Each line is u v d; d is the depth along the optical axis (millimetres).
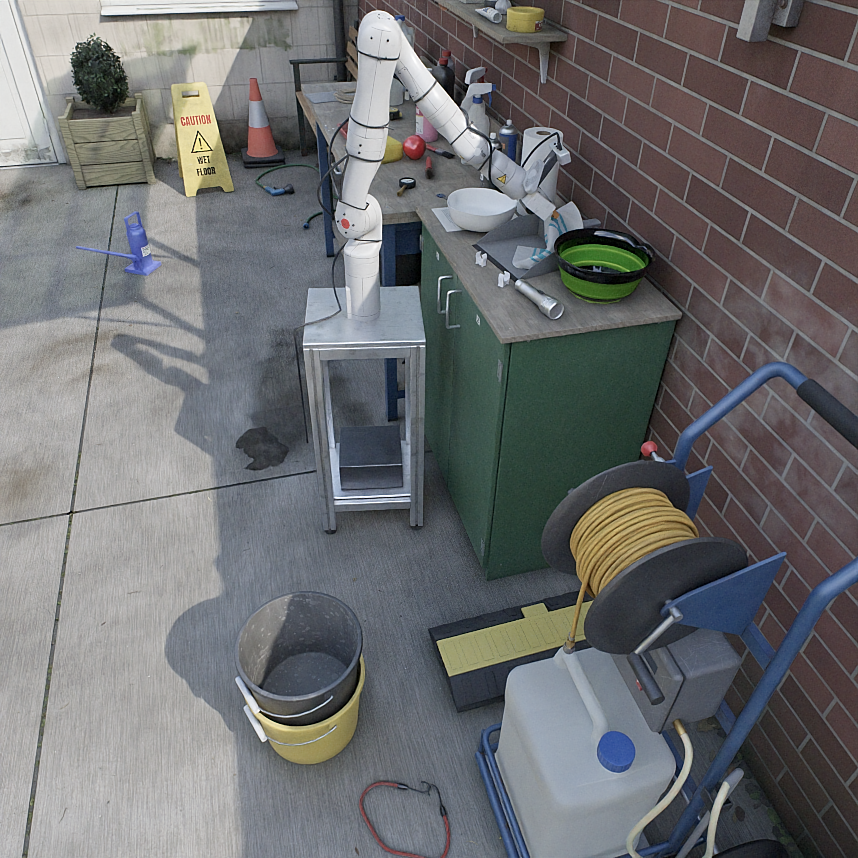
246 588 2176
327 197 3676
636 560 999
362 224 1771
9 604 2110
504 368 1704
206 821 1661
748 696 1738
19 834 1628
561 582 2221
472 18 2238
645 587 998
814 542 1437
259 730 1683
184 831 1643
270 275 3710
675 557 971
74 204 4355
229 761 1770
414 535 2357
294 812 1681
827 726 1484
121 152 4469
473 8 2362
